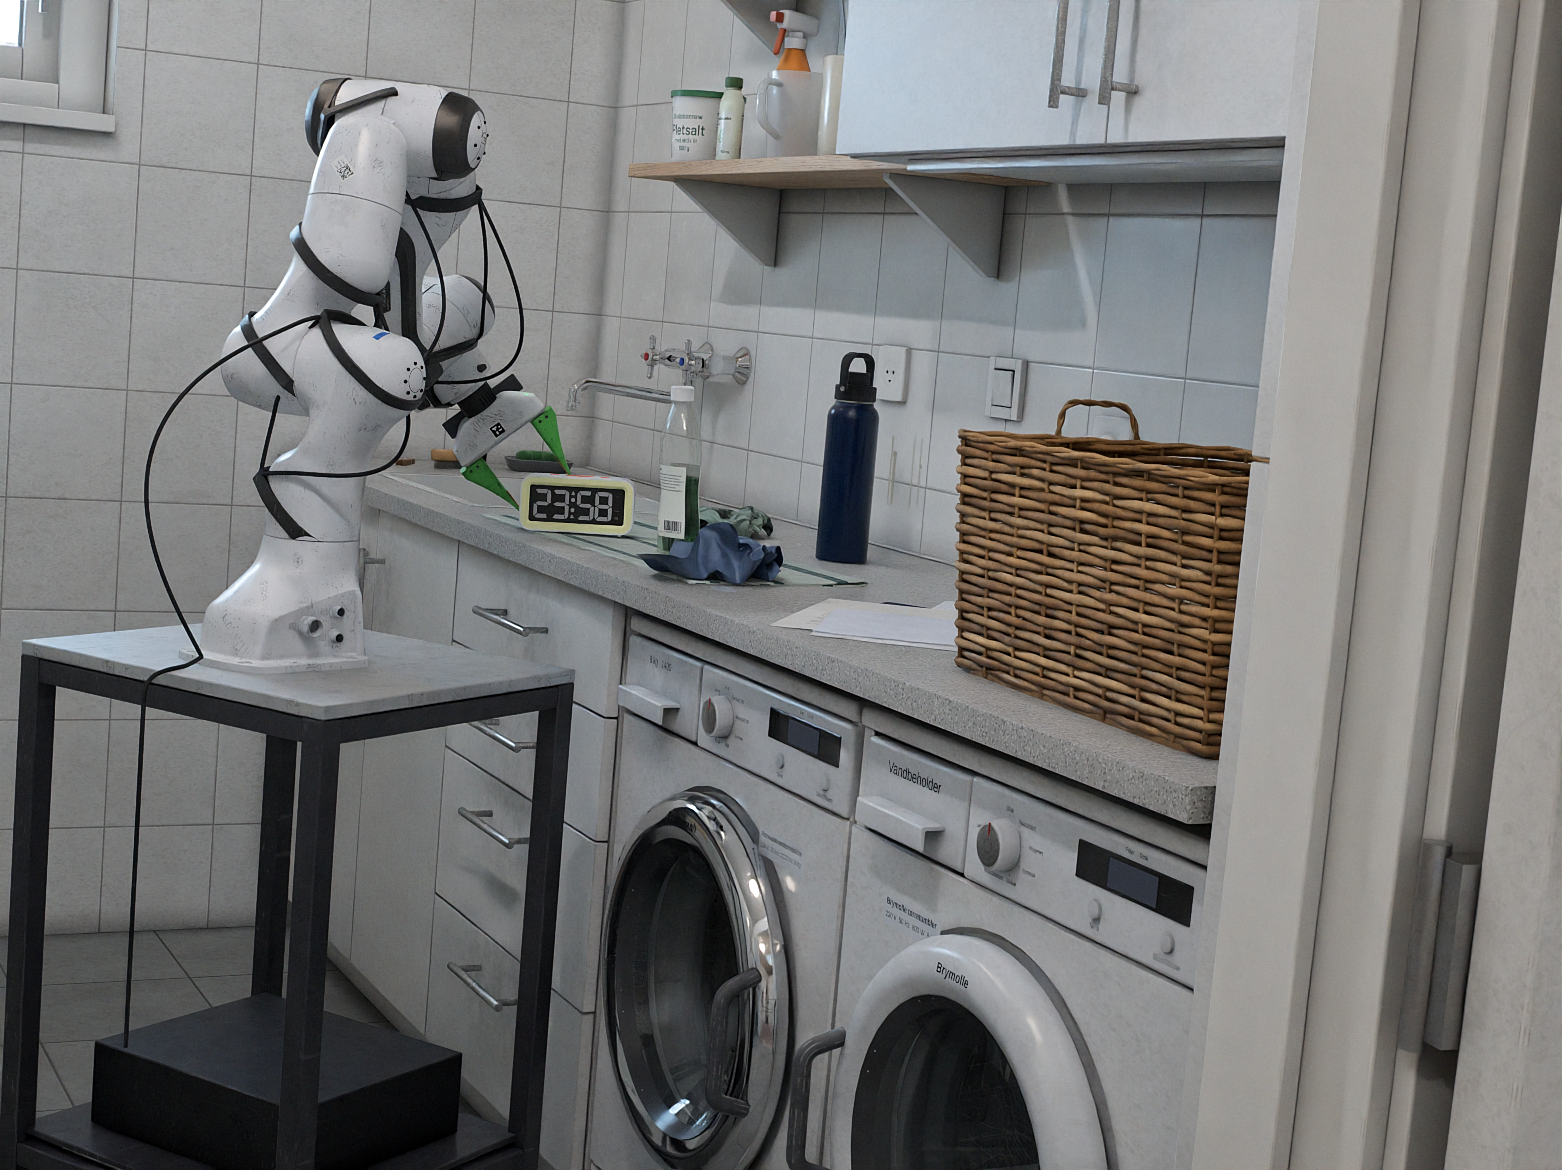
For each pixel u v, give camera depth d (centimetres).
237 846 437.3
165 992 396.6
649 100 436.2
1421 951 98.1
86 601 418.6
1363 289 100.6
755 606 269.5
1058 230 312.5
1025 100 256.1
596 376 456.1
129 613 422.3
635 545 321.3
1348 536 101.7
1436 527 98.1
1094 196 305.2
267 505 266.2
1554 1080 94.8
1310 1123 104.2
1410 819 99.7
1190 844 188.8
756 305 393.7
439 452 425.2
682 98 376.8
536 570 316.2
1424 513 98.6
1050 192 314.5
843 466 322.1
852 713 239.9
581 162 448.8
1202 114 227.6
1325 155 103.0
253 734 435.7
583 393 455.6
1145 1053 193.8
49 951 413.9
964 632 233.0
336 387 261.3
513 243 444.9
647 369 406.1
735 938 252.6
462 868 340.1
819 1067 244.8
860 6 290.4
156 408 419.3
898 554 342.4
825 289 371.7
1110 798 200.8
